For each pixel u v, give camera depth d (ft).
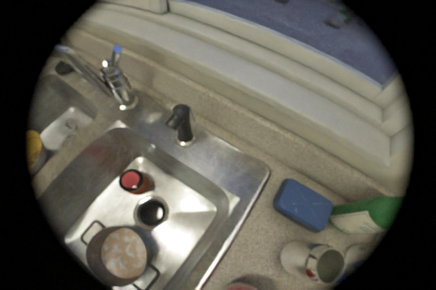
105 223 1.496
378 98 0.848
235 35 1.064
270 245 1.017
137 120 1.359
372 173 0.944
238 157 1.289
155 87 1.491
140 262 1.363
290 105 0.853
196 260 1.008
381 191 0.927
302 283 0.908
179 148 1.275
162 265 1.383
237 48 0.993
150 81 1.455
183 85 1.235
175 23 1.080
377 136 0.824
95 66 1.639
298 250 0.833
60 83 1.705
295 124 1.021
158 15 1.128
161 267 1.374
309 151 1.040
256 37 0.997
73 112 2.067
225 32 1.071
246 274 0.921
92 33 1.455
